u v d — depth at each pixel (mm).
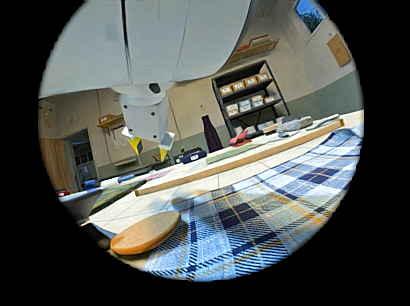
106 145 2763
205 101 2676
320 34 1824
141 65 53
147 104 185
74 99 3058
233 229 120
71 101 3063
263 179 212
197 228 140
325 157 192
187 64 62
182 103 2723
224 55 64
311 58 2218
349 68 1539
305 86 2496
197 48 55
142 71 57
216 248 101
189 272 81
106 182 785
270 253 77
